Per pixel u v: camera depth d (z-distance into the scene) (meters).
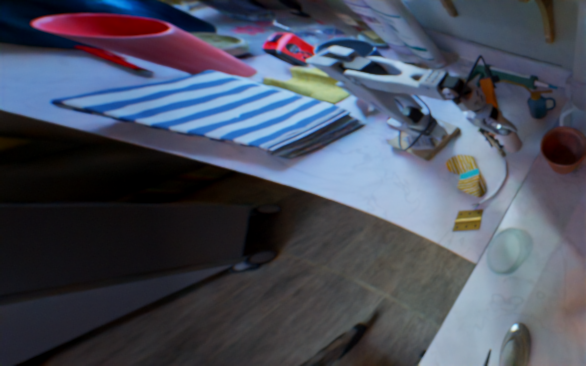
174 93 0.535
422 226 0.396
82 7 0.641
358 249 1.172
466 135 0.534
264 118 0.507
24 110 0.557
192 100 0.529
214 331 1.062
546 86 0.616
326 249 1.185
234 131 0.482
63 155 1.276
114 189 1.365
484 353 0.301
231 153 0.502
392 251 1.154
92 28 0.579
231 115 0.510
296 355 0.989
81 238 0.977
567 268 0.350
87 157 1.300
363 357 0.958
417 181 0.453
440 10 0.642
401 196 0.434
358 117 0.569
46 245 0.944
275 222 1.282
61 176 1.292
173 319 1.099
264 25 0.788
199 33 0.688
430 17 0.690
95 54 0.634
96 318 1.014
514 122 0.563
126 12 0.663
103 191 1.354
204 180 1.400
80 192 1.328
